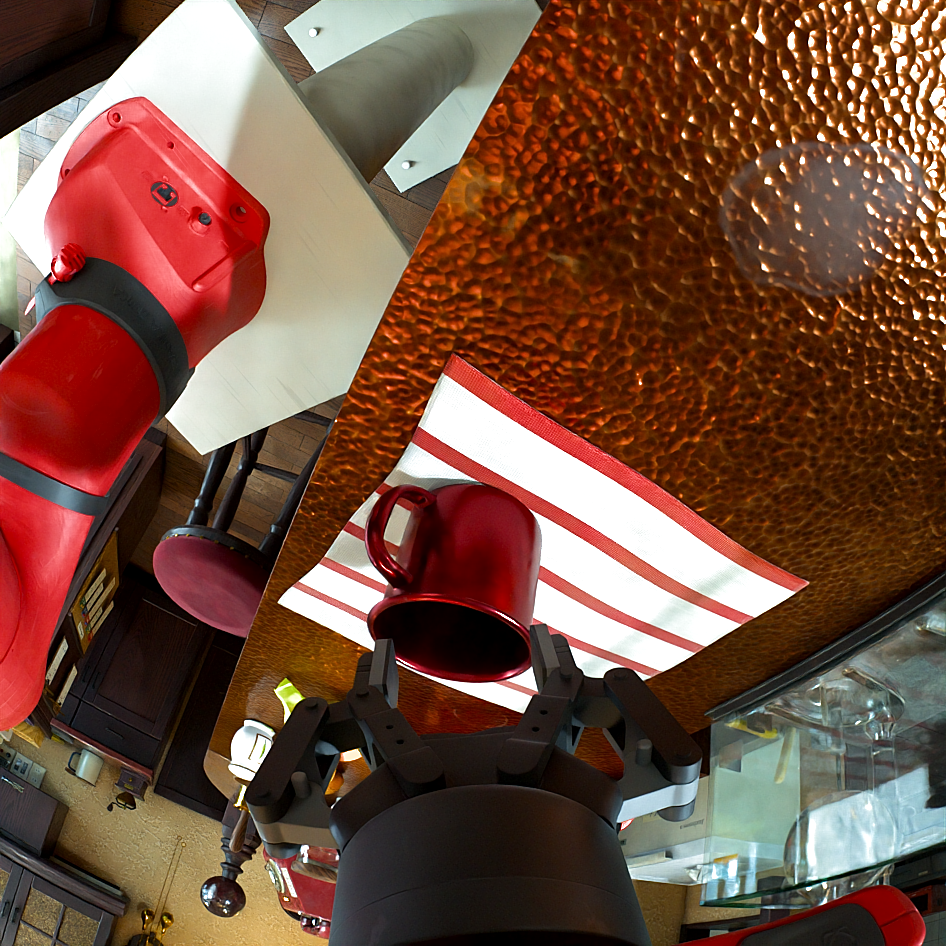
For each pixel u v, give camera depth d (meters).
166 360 0.387
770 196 0.217
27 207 0.462
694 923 1.990
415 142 1.213
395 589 0.323
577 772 0.172
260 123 0.392
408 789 0.165
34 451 0.307
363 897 0.113
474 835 0.121
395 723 0.195
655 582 0.395
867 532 0.331
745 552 0.360
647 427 0.311
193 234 0.412
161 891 2.112
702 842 1.546
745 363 0.274
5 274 1.640
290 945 2.240
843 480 0.308
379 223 0.438
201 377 0.577
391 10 1.013
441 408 0.326
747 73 0.186
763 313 0.254
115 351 0.351
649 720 0.190
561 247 0.254
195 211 0.420
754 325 0.259
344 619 0.502
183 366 0.410
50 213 0.385
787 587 0.376
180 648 2.630
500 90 0.211
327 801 1.033
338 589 0.469
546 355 0.293
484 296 0.278
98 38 0.990
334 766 0.213
